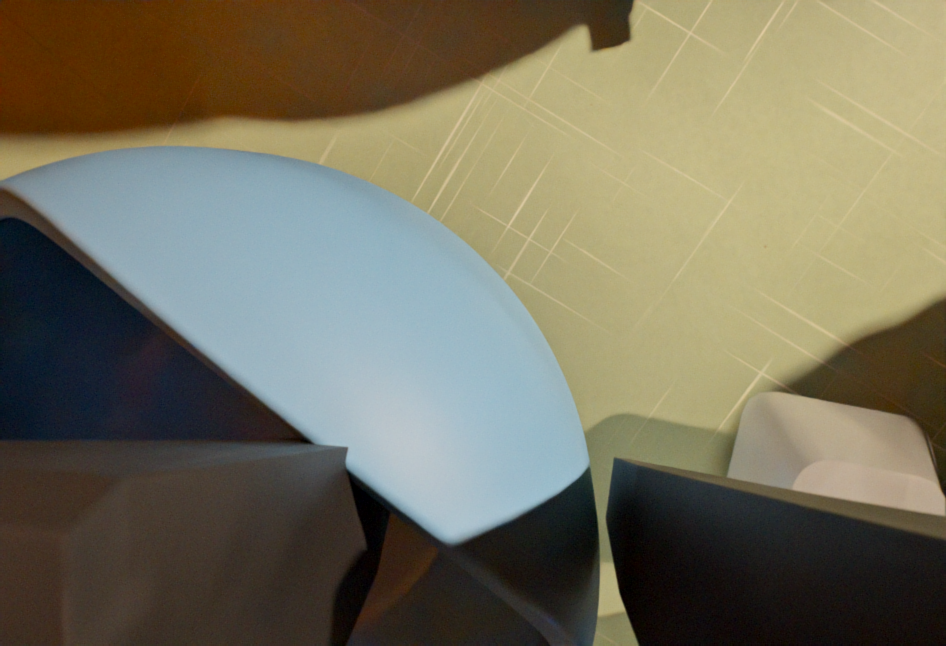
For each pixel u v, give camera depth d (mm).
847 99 151
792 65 151
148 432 164
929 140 151
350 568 91
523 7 154
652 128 156
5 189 100
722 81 153
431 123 160
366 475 84
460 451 88
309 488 73
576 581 99
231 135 164
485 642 151
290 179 100
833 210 155
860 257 156
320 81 161
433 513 86
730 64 152
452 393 90
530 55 156
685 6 151
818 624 61
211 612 56
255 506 61
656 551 94
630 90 155
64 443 59
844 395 161
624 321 163
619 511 109
